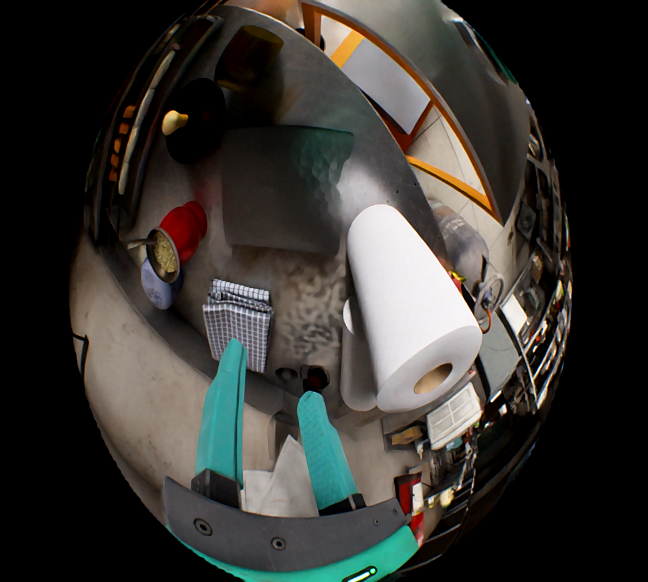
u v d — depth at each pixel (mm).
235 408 63
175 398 304
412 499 499
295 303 398
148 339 308
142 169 205
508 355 986
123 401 154
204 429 50
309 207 281
